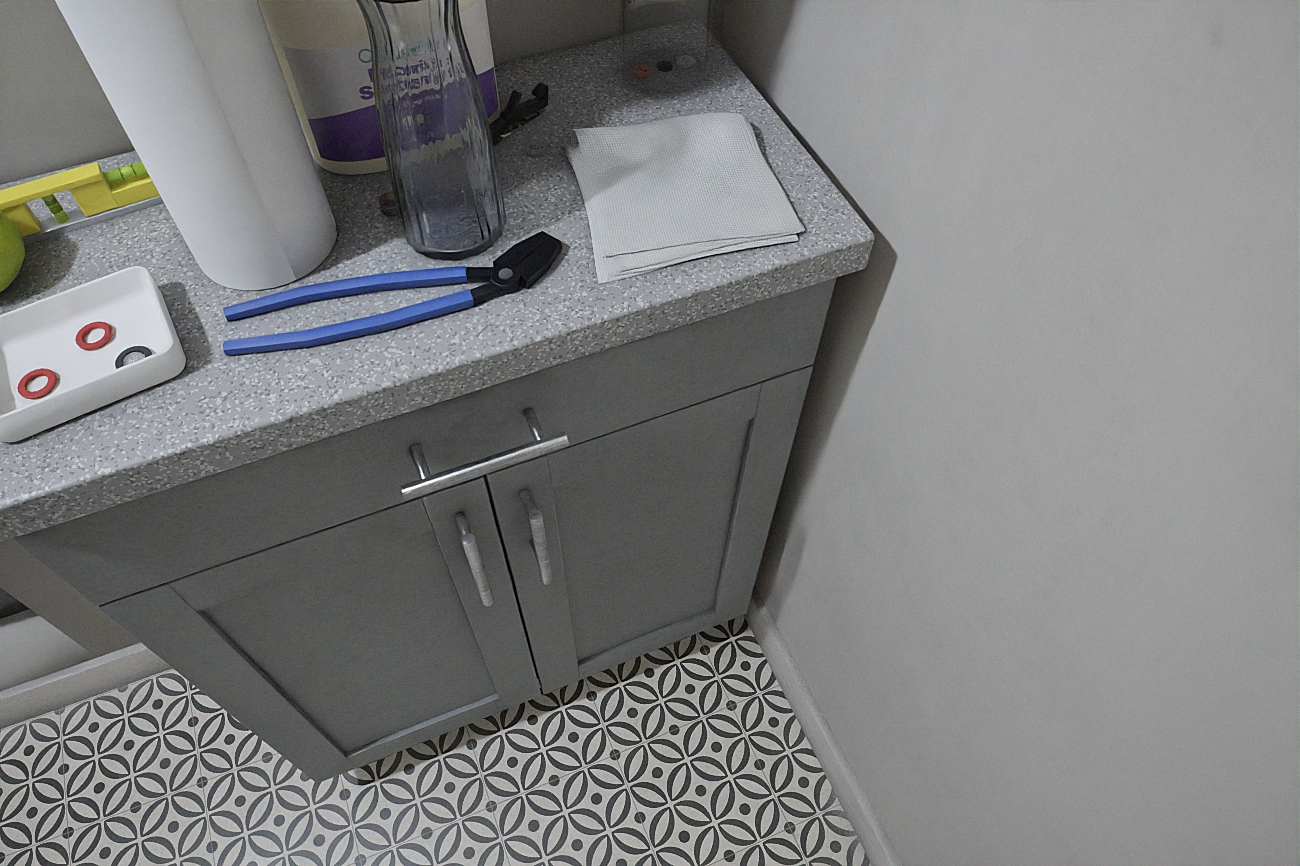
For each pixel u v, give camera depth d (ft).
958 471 2.465
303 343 2.031
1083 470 1.979
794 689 4.403
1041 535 2.200
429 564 2.907
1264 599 1.616
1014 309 2.025
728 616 4.413
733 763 4.400
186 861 4.107
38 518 1.879
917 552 2.842
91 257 2.211
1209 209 1.470
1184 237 1.535
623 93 2.607
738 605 4.343
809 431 3.338
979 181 1.995
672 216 2.276
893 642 3.234
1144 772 2.105
